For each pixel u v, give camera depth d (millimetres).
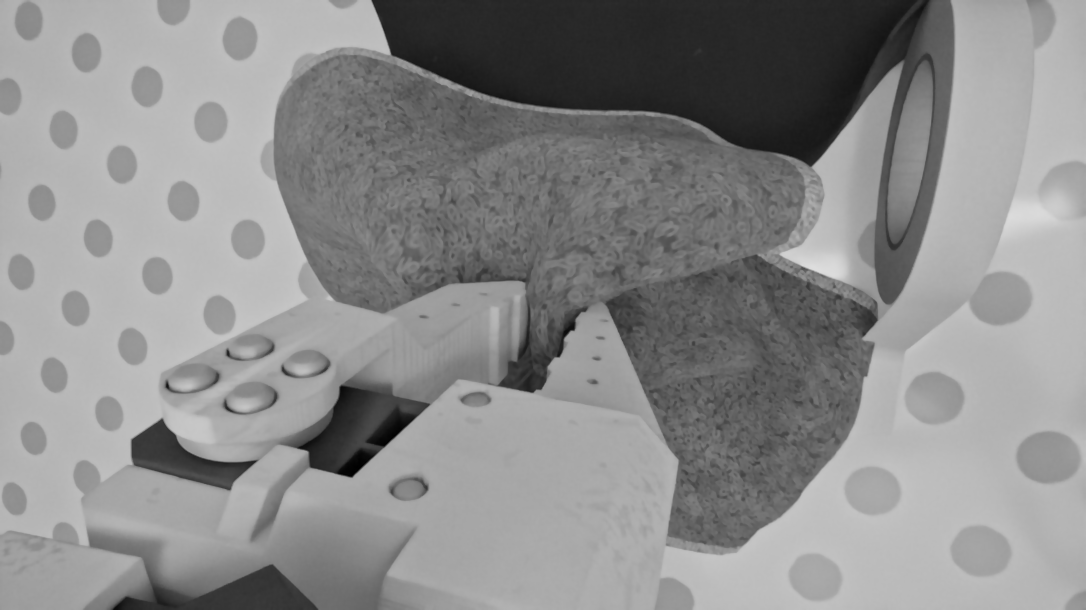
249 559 75
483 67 271
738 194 150
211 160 313
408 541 71
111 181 331
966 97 154
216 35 306
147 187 325
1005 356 230
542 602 65
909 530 244
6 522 376
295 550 74
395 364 112
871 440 245
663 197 147
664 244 145
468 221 164
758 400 240
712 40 245
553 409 95
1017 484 233
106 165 331
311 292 305
